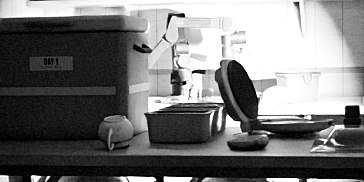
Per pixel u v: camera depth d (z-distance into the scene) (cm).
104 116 261.8
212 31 467.6
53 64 263.8
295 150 228.9
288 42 460.7
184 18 412.4
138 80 275.6
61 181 419.2
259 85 464.5
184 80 438.2
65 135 264.3
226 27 411.4
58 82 263.9
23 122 266.5
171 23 410.8
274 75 422.9
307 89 421.8
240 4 464.2
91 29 261.5
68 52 262.9
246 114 268.5
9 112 267.2
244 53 414.5
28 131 266.4
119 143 237.2
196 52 469.7
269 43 462.5
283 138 258.6
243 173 224.8
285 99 403.2
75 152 232.7
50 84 264.4
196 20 412.4
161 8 472.0
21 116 266.5
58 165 229.6
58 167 233.7
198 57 469.7
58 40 263.2
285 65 461.5
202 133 277.4
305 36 458.2
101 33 260.7
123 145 238.7
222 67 268.4
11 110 267.0
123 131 236.5
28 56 265.2
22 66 265.7
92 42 261.4
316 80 423.5
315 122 258.5
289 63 461.1
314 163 217.4
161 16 472.2
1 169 236.6
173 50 457.0
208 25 412.5
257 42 463.6
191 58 470.4
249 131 271.0
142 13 474.0
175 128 295.9
